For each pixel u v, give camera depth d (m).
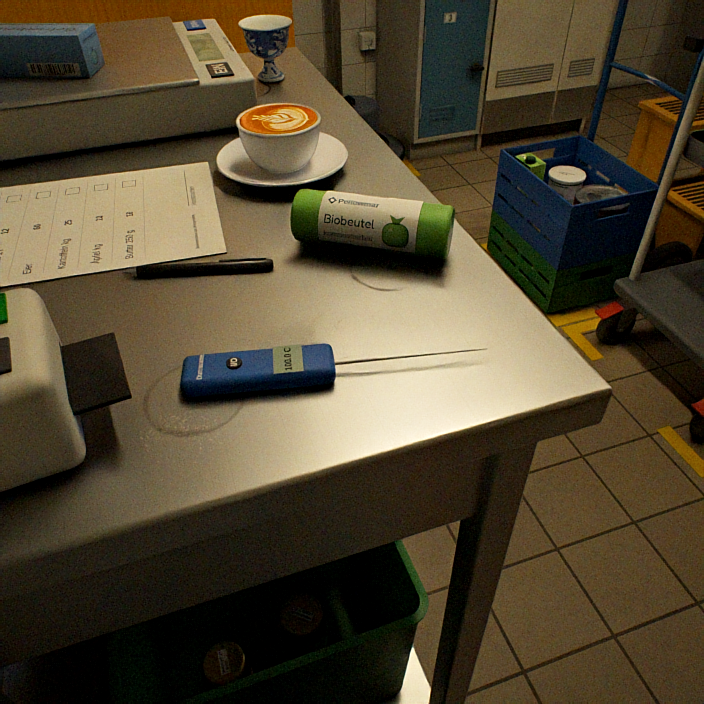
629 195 1.742
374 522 0.550
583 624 1.233
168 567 0.491
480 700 1.132
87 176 0.739
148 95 0.765
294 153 0.690
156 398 0.463
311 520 0.515
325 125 0.843
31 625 0.480
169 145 0.801
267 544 0.516
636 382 1.735
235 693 0.784
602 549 1.354
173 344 0.508
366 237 0.576
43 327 0.400
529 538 1.377
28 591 0.388
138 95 0.762
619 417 1.639
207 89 0.784
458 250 0.607
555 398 0.457
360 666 0.877
